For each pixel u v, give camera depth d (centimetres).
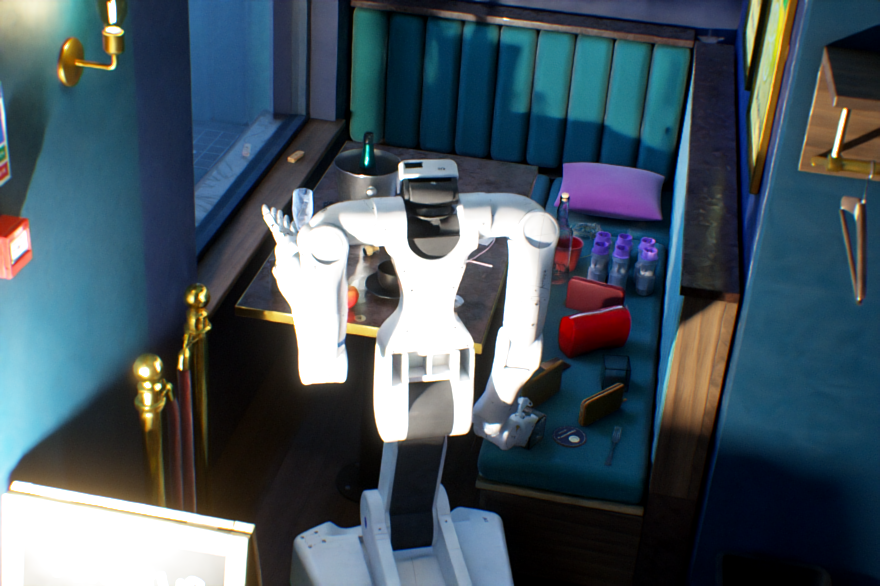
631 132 491.3
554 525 347.5
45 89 252.6
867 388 297.3
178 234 340.4
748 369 300.9
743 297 307.8
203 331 311.3
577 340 382.1
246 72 420.2
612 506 341.0
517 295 275.9
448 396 286.9
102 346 300.5
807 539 320.4
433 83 497.2
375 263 372.8
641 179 477.1
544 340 395.0
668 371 323.8
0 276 239.4
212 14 379.8
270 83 448.9
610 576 352.1
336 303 267.1
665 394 326.2
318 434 423.0
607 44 477.5
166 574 251.1
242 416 428.4
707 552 328.2
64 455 288.3
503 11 485.8
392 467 301.1
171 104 321.2
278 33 449.4
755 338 296.7
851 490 311.2
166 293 338.0
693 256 319.2
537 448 346.1
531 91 494.4
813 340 294.1
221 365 396.2
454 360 284.6
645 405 367.9
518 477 342.4
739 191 364.4
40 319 265.7
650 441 357.5
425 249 273.9
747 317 294.6
